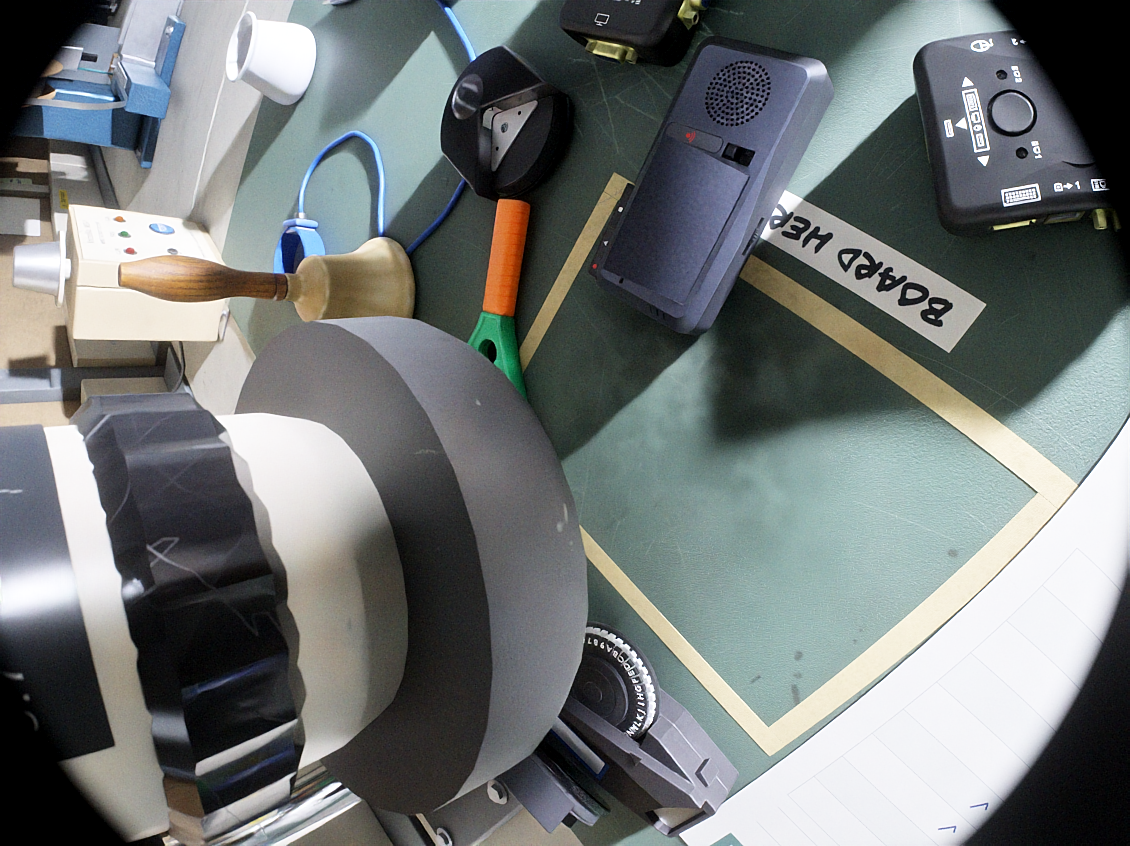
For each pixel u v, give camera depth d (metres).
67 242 0.497
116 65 0.698
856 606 0.191
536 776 0.234
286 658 0.057
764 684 0.215
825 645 0.199
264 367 0.104
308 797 0.272
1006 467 0.159
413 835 0.394
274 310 0.481
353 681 0.069
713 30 0.211
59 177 1.028
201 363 0.631
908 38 0.165
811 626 0.202
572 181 0.262
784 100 0.173
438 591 0.072
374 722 0.086
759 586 0.215
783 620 0.209
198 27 0.637
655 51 0.209
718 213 0.189
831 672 0.197
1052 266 0.146
